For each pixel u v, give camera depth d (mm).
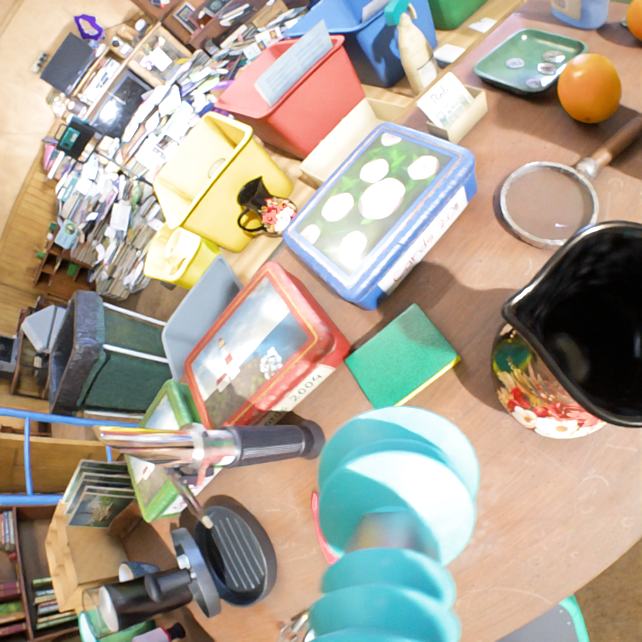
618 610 408
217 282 1076
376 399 235
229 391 285
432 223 241
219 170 592
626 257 79
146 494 320
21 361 2323
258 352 278
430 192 227
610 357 148
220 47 2207
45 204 2568
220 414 283
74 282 3014
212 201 642
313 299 308
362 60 632
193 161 871
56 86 1782
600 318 151
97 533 392
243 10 1969
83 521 353
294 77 545
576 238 82
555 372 77
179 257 1215
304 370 249
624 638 364
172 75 2100
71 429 2729
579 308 164
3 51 1388
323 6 703
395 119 536
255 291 304
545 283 88
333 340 248
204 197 623
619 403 70
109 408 1039
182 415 317
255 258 759
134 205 2275
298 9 1950
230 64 2044
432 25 582
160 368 1100
